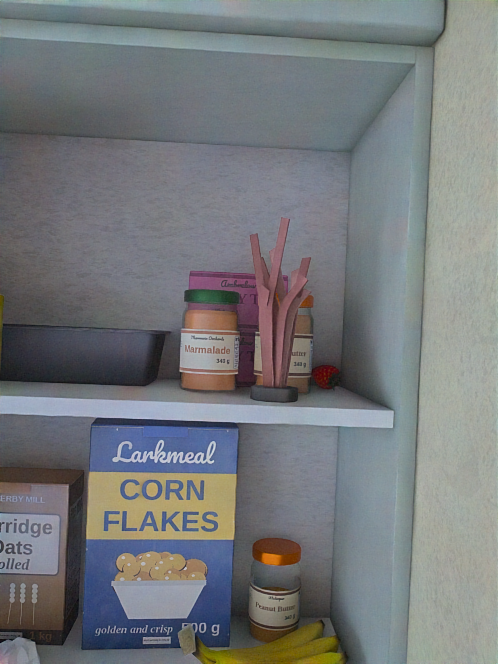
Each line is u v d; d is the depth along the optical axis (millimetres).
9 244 847
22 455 851
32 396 583
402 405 583
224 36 572
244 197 862
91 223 852
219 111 728
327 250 868
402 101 618
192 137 831
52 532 762
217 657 668
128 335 717
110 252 854
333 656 664
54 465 853
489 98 456
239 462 865
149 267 856
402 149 611
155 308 857
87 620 755
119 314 855
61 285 851
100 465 755
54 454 853
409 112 593
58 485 762
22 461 851
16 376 721
